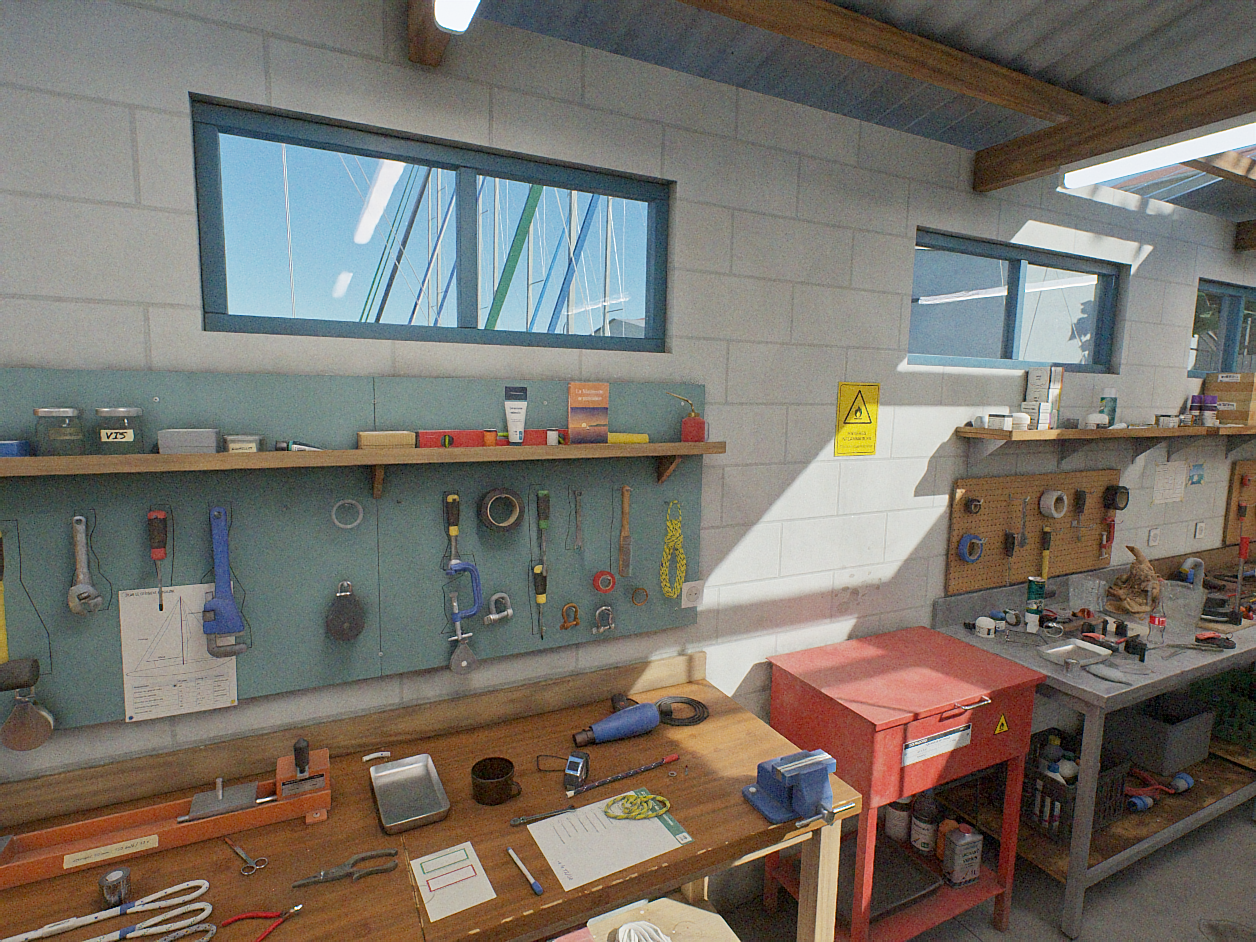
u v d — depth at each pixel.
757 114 2.012
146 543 1.418
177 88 1.377
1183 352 3.269
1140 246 2.998
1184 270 3.185
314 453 1.431
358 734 1.676
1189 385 3.332
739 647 2.227
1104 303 3.050
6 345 1.304
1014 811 2.213
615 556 1.934
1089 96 2.373
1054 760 2.690
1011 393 2.711
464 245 1.716
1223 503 3.641
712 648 2.176
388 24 1.537
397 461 1.511
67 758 1.428
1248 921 2.336
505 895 1.223
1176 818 2.586
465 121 1.638
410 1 1.503
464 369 1.709
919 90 2.264
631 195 1.920
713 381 2.055
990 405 2.661
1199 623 2.730
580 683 1.946
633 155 1.848
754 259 2.070
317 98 1.491
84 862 1.262
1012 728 2.134
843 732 1.947
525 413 1.671
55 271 1.324
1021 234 2.622
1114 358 3.061
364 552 1.620
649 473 1.953
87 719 1.408
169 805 1.396
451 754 1.683
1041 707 3.079
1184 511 3.459
